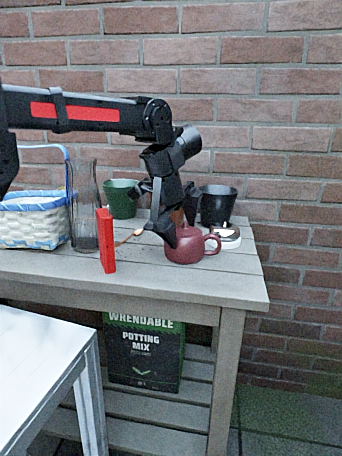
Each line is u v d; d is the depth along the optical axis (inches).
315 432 38.85
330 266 36.21
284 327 40.61
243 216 35.07
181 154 19.77
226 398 23.42
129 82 32.45
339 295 37.38
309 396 43.93
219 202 29.19
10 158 12.61
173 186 20.20
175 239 21.57
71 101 14.20
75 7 30.77
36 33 32.31
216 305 19.45
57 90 13.60
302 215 34.47
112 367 34.87
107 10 30.24
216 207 29.51
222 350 21.67
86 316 46.49
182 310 21.45
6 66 34.33
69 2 30.58
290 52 28.80
